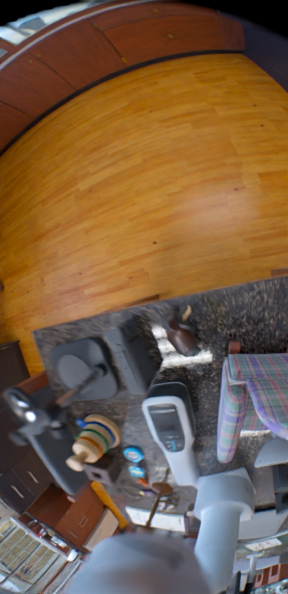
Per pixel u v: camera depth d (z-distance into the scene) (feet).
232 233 2.761
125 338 0.873
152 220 3.177
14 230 4.405
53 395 1.549
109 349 1.128
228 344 0.881
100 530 5.126
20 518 3.891
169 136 2.611
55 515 4.241
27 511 4.274
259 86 1.403
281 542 0.948
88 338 1.119
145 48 1.250
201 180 2.695
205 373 0.954
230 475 1.007
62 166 3.498
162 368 1.035
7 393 0.807
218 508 0.821
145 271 3.444
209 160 2.531
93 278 3.850
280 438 0.651
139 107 2.551
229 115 2.049
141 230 3.289
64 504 4.775
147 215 3.184
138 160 2.950
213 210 2.773
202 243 2.982
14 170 4.018
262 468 0.936
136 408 1.161
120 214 3.347
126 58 1.592
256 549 1.119
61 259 4.031
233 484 0.926
